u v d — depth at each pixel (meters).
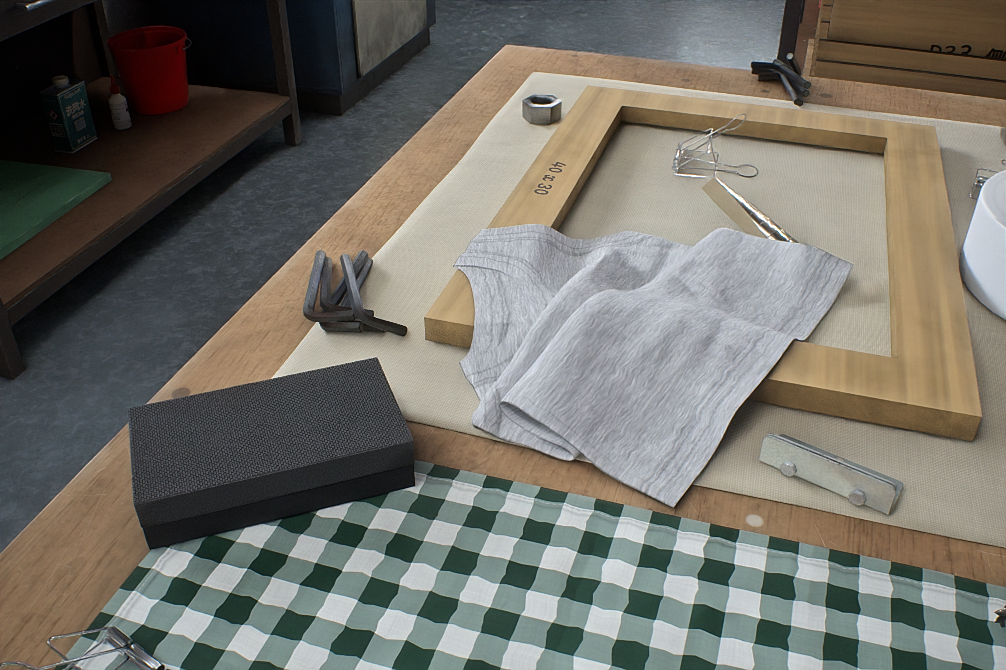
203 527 0.423
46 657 0.374
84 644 0.378
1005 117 0.849
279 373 0.530
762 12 4.104
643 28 3.897
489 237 0.616
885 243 0.652
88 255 2.089
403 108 3.160
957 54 1.153
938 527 0.431
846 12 1.167
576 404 0.478
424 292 0.600
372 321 0.547
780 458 0.458
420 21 3.515
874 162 0.763
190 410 0.455
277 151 2.875
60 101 2.408
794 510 0.442
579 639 0.381
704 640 0.380
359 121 3.068
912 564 0.414
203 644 0.379
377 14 3.154
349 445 0.434
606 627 0.386
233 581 0.406
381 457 0.436
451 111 0.855
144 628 0.385
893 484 0.428
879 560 0.415
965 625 0.385
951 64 1.157
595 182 0.731
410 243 0.652
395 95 3.261
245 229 2.464
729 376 0.492
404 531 0.431
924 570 0.410
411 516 0.438
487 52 3.640
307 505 0.437
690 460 0.466
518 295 0.559
